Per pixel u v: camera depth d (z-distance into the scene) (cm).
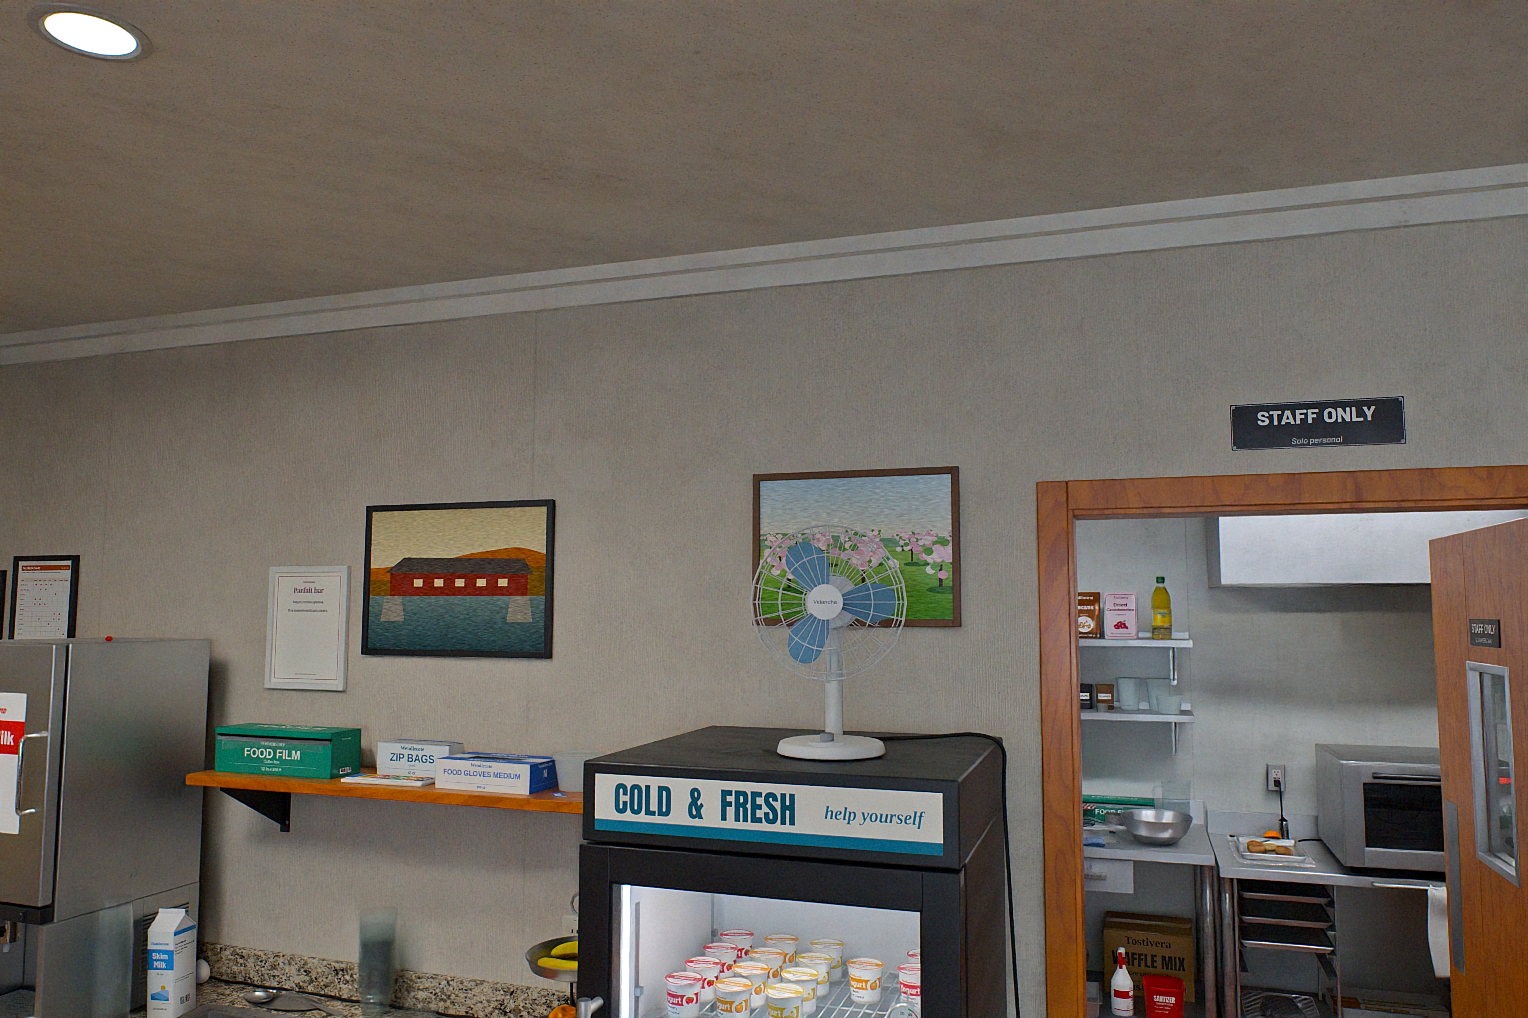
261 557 278.3
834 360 232.6
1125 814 445.2
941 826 156.3
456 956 249.3
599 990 170.6
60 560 299.4
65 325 302.0
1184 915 474.3
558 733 246.0
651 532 243.0
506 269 252.2
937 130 178.4
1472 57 153.4
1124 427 212.0
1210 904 413.8
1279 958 460.7
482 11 142.9
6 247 236.2
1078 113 172.0
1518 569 210.4
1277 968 460.6
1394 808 428.2
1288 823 452.8
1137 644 462.8
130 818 245.2
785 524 231.9
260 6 141.4
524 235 229.2
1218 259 209.1
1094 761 492.4
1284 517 410.4
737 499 237.0
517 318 259.6
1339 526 403.9
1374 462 197.1
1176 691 483.8
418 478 264.7
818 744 176.4
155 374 296.1
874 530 225.5
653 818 170.8
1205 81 161.2
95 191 204.5
